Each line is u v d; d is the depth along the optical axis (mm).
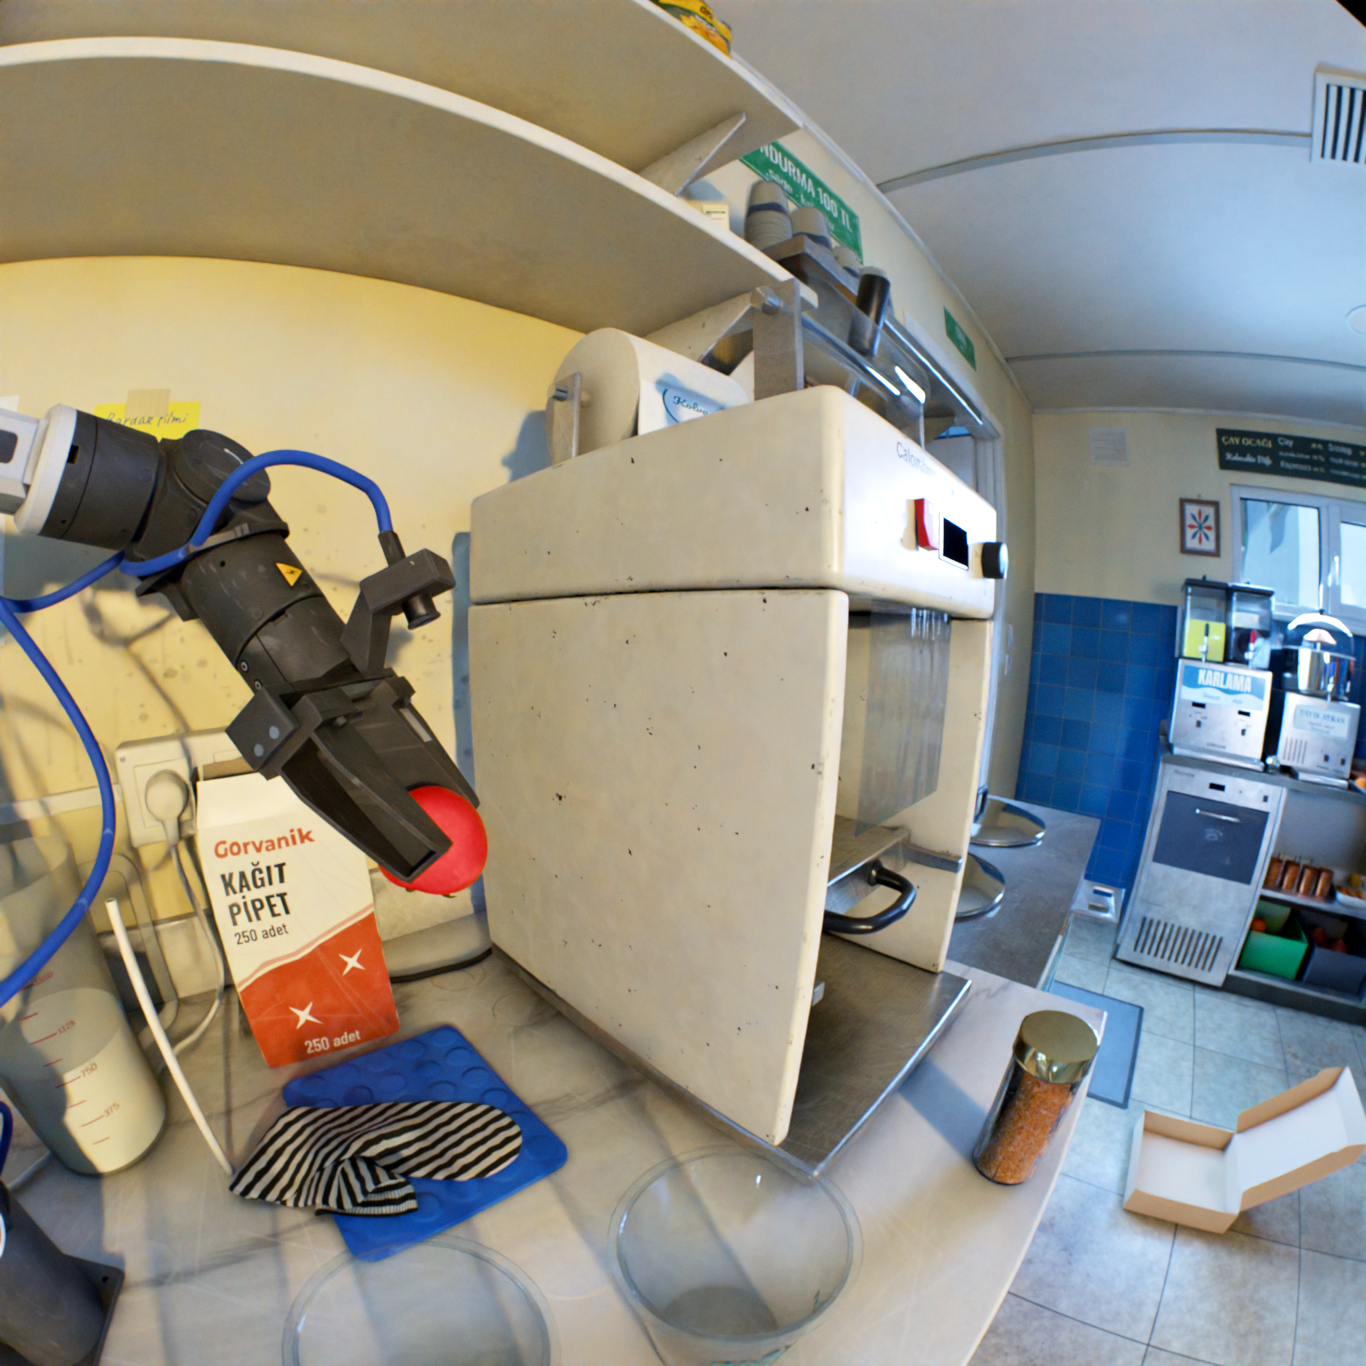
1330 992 1163
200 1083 305
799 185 797
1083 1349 549
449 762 308
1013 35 373
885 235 1056
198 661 392
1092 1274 711
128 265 237
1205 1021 1407
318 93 160
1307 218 392
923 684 436
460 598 563
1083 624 2301
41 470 122
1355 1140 482
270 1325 154
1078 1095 320
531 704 393
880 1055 364
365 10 193
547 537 353
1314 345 807
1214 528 1728
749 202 599
